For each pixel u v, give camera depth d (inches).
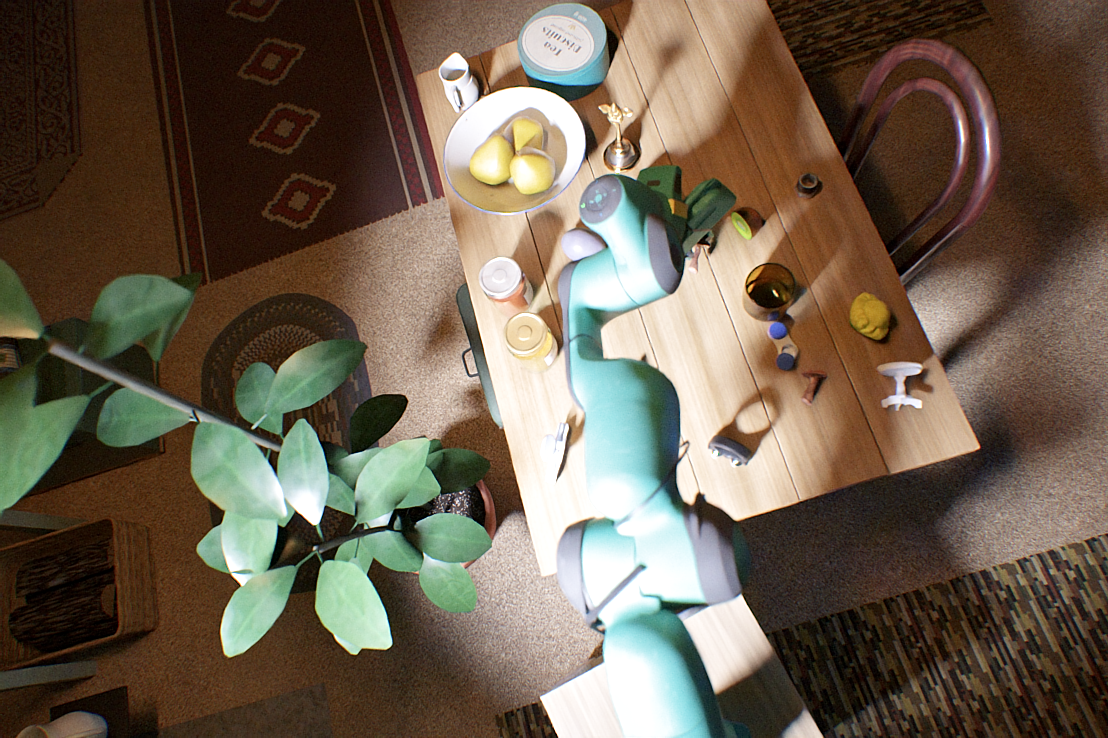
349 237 89.98
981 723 63.39
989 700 63.78
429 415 81.28
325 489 41.34
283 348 86.92
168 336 35.17
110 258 95.88
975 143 79.30
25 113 106.33
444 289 85.61
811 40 86.53
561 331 50.66
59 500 86.50
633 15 56.43
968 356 72.85
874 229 47.92
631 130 53.41
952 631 65.84
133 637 79.77
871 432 44.38
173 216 96.02
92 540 82.36
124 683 78.41
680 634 29.23
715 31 54.66
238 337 88.49
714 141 51.94
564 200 52.68
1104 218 74.47
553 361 48.40
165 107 101.81
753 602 69.70
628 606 30.52
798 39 86.89
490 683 71.77
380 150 92.95
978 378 72.06
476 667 72.46
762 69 52.98
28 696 79.92
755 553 70.97
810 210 49.11
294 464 41.79
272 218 92.85
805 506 71.43
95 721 64.75
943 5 84.78
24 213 100.71
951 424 43.51
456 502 68.01
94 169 101.01
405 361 83.76
